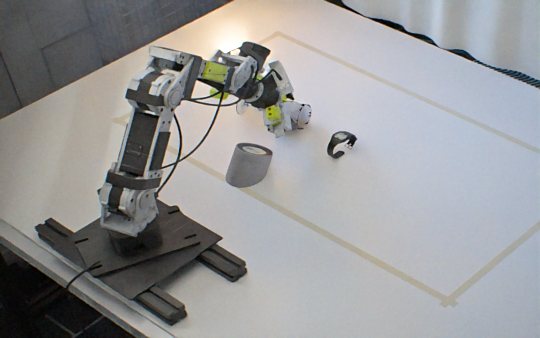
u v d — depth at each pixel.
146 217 1.857
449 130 2.259
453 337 1.806
